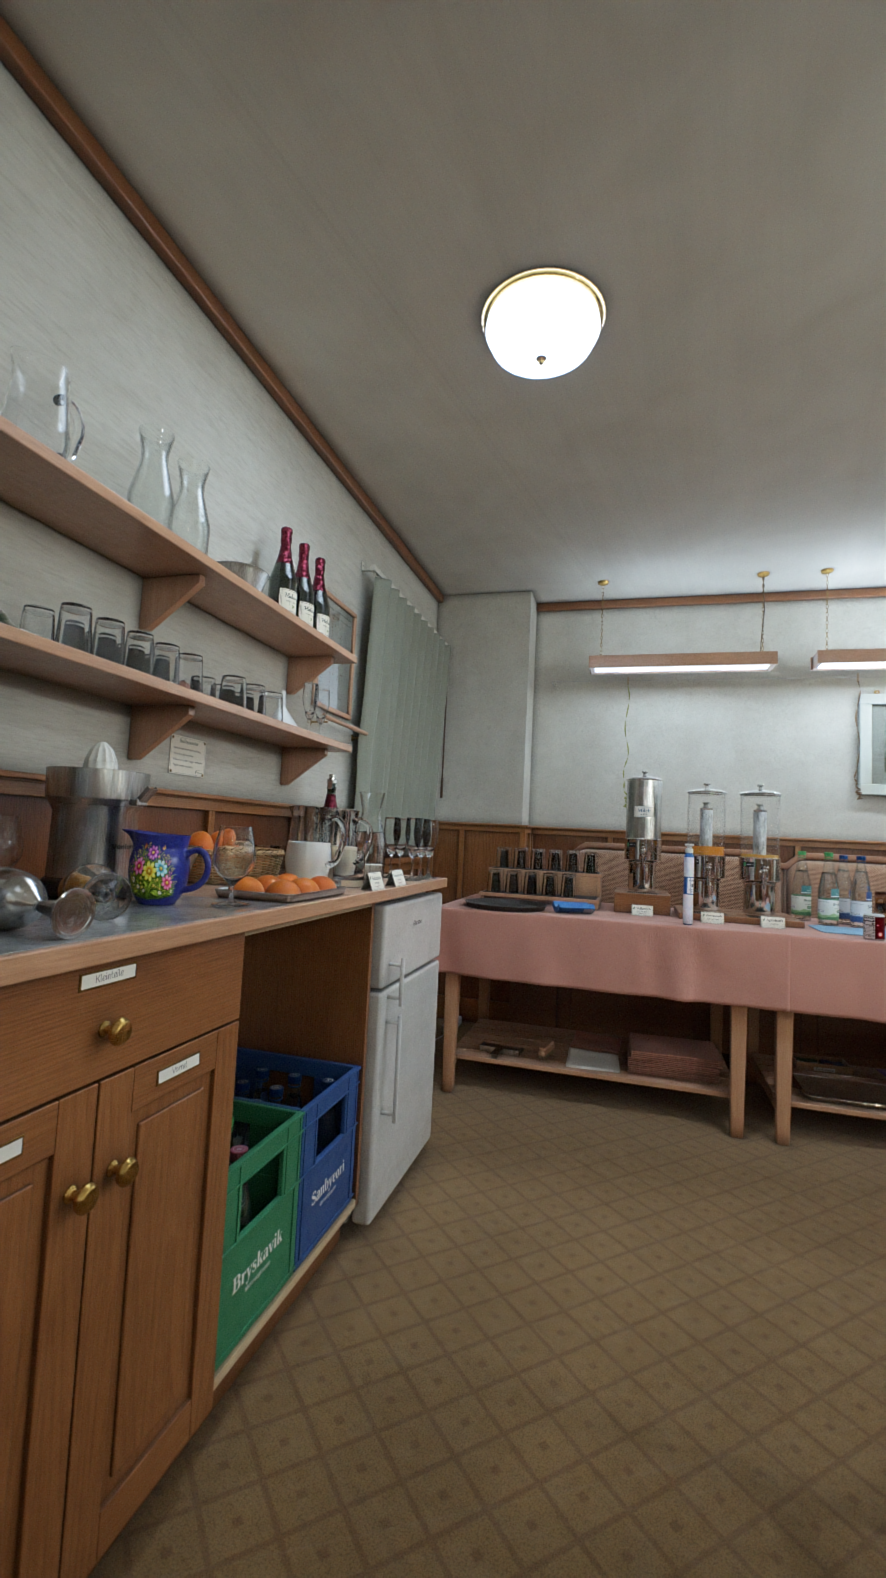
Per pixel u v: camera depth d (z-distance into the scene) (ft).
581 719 13.190
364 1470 3.583
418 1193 6.398
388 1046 5.917
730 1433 3.922
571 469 8.608
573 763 13.159
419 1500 3.435
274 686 7.434
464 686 13.080
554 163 4.714
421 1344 4.498
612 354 6.541
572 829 12.926
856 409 7.158
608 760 12.978
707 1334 4.720
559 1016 11.139
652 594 12.755
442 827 12.881
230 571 5.378
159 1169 3.098
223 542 6.451
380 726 9.786
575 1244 5.708
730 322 6.064
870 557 10.692
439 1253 5.493
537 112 4.386
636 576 11.938
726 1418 4.025
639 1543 3.274
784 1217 6.288
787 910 11.459
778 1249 5.775
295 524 7.784
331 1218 5.137
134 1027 2.903
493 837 12.643
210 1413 3.884
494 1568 3.129
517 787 12.619
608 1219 6.114
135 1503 2.981
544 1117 8.304
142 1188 2.991
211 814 6.271
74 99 4.442
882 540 10.096
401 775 10.819
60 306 4.578
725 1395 4.196
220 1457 3.615
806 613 12.227
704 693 12.597
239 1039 5.952
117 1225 2.834
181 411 5.811
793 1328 4.819
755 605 12.482
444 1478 3.561
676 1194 6.613
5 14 3.980
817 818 11.888
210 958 3.418
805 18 3.809
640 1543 3.274
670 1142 7.773
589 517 9.857
